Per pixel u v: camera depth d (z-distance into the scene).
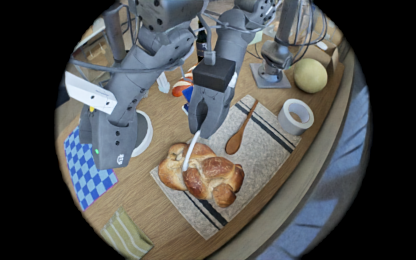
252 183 0.366
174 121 0.465
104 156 0.176
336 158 0.194
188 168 0.322
